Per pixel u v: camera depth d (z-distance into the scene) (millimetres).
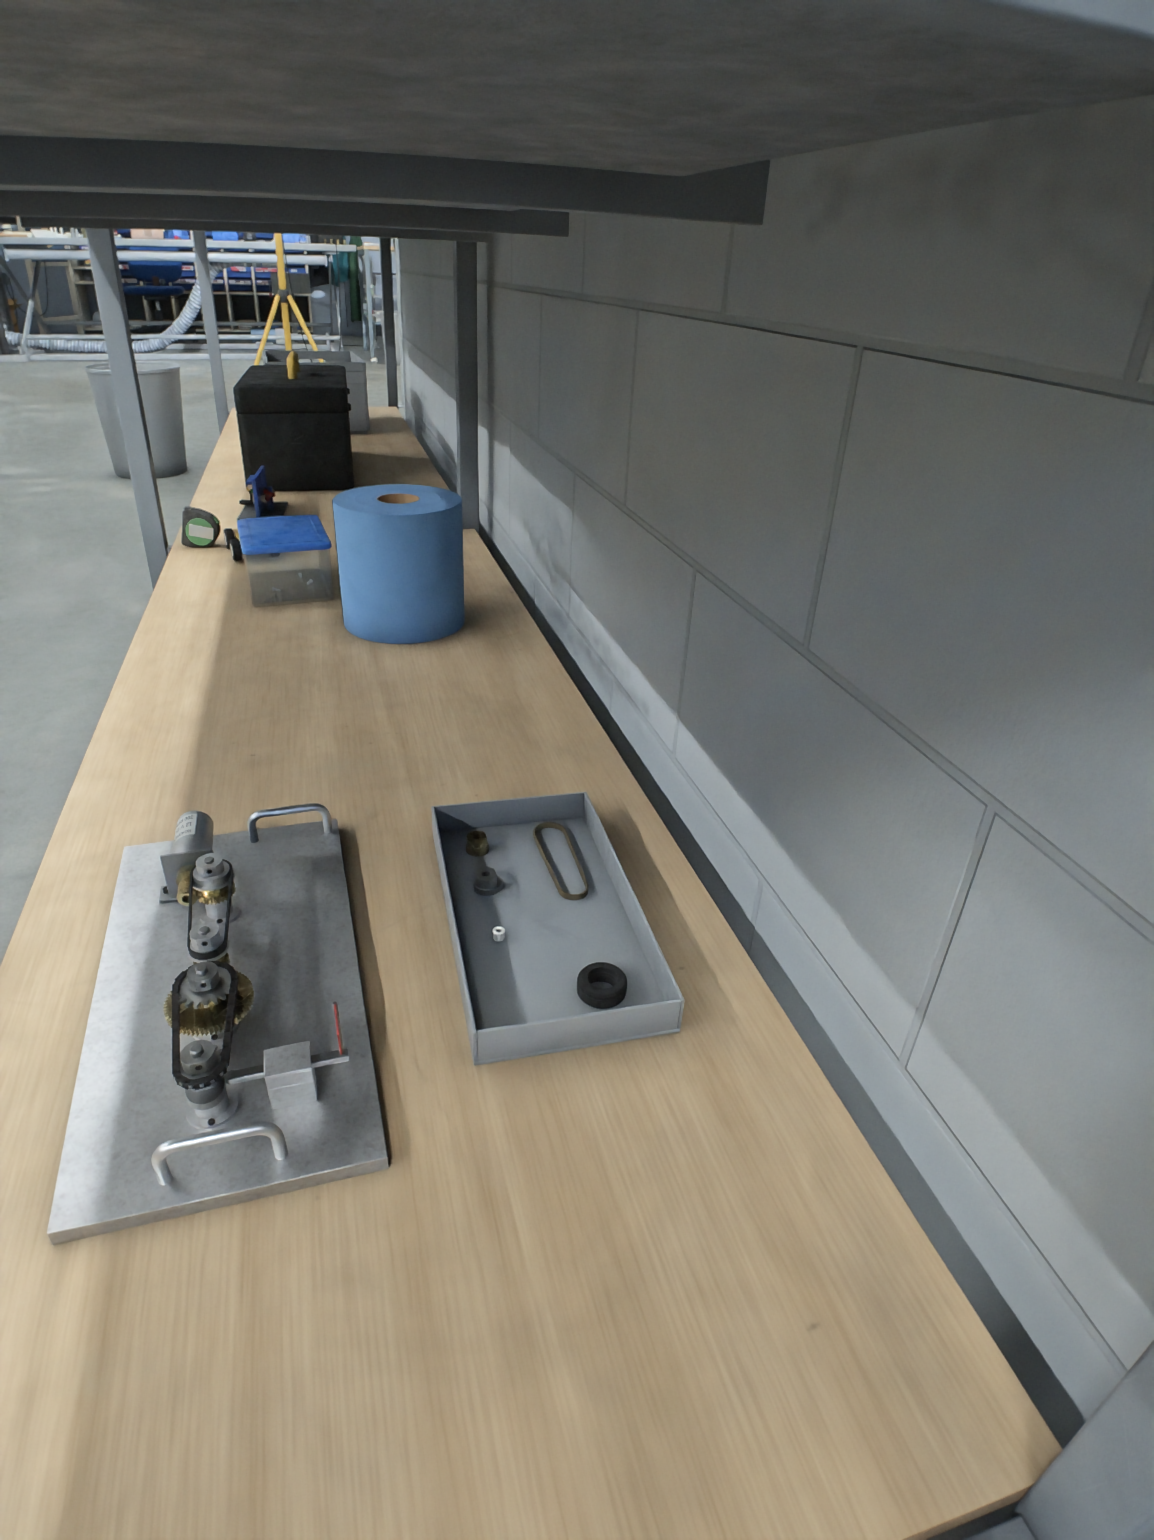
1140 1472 341
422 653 1267
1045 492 432
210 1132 515
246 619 1353
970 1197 544
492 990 686
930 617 529
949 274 478
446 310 2192
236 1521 385
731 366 744
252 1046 615
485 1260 502
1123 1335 431
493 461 1795
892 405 541
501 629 1363
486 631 1353
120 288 1480
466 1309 476
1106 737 412
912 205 500
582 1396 440
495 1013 665
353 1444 416
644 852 864
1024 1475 414
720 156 352
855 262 560
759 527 727
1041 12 87
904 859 580
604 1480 408
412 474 2302
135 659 1206
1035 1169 485
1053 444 424
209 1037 616
